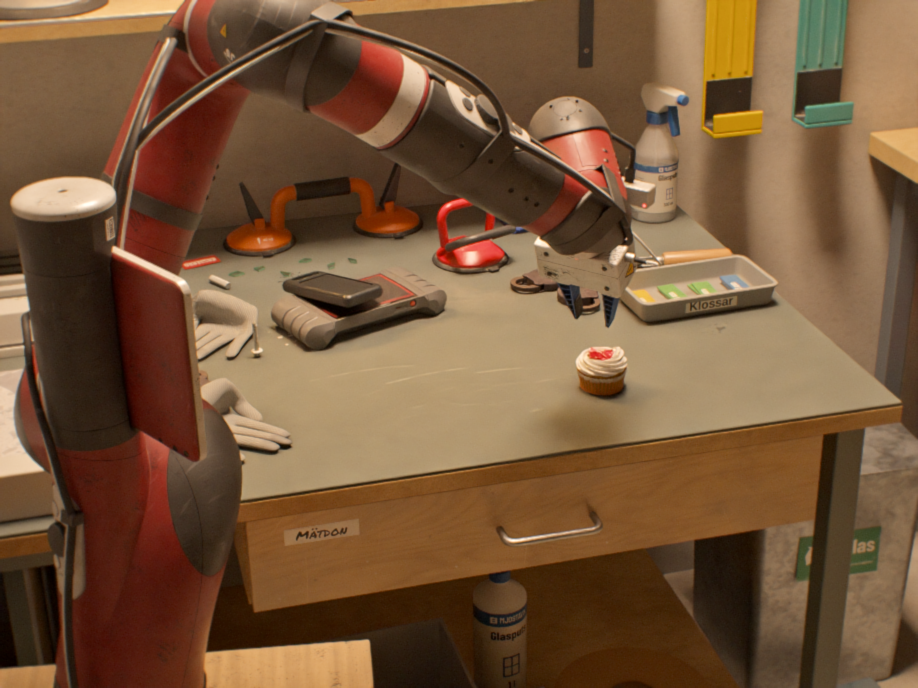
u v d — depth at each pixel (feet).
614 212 5.117
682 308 7.085
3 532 5.569
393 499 5.940
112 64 7.859
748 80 8.640
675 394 6.439
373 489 5.866
